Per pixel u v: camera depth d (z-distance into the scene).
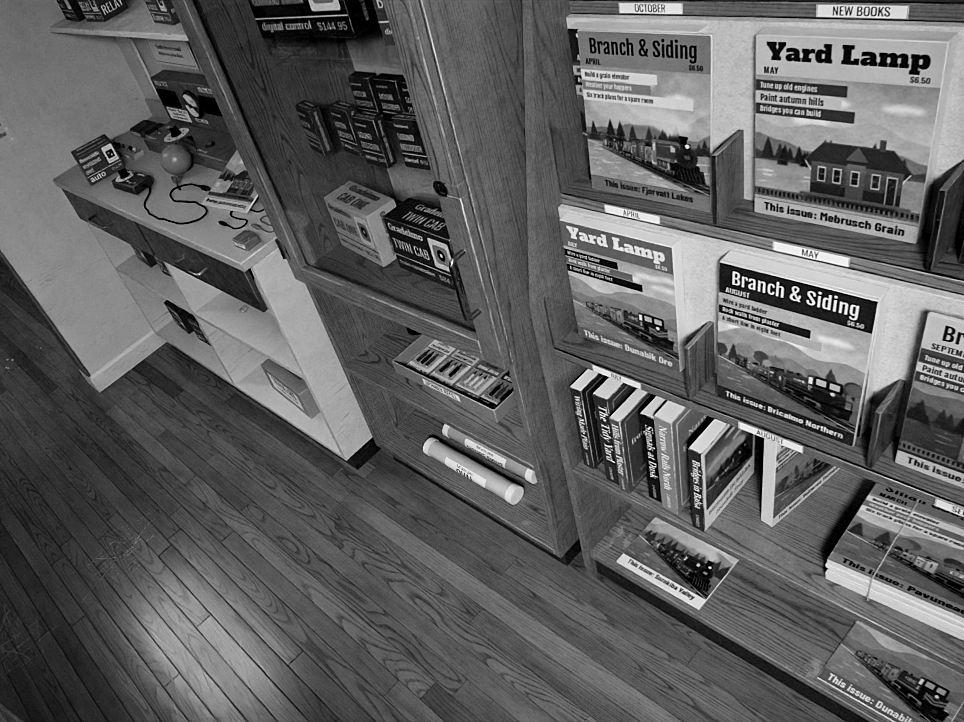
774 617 1.664
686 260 1.225
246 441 2.827
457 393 1.946
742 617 1.687
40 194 2.949
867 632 1.574
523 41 1.201
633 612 1.890
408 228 1.741
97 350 3.318
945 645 1.228
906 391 1.074
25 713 2.270
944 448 1.034
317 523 2.433
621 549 1.904
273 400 2.776
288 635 2.170
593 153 1.291
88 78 2.911
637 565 1.853
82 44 2.856
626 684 1.772
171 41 2.558
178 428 3.015
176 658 2.238
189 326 3.266
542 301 1.437
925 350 0.975
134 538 2.654
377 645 2.056
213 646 2.226
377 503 2.412
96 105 2.963
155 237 2.402
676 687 1.731
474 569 2.127
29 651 2.439
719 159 1.095
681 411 1.400
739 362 1.219
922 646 1.239
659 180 1.223
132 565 2.565
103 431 3.164
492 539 2.178
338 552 2.324
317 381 2.268
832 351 1.080
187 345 3.224
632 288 1.319
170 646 2.276
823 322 1.064
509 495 2.078
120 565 2.583
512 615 1.991
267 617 2.238
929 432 1.037
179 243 2.259
